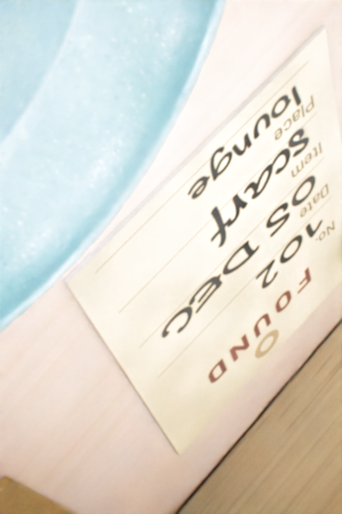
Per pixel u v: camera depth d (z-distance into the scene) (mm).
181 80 223
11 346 278
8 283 224
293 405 436
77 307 291
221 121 292
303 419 432
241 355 388
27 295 224
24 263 226
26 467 320
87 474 353
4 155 224
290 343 420
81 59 222
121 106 226
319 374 438
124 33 220
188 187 296
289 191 343
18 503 324
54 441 324
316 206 364
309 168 344
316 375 438
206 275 333
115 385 333
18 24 208
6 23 205
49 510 342
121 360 324
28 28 210
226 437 427
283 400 438
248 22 275
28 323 278
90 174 228
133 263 297
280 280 377
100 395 329
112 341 313
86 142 227
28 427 308
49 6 211
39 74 220
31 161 226
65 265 227
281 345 411
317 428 429
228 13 266
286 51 296
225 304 355
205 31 218
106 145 228
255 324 382
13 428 302
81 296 287
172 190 291
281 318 396
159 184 287
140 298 311
